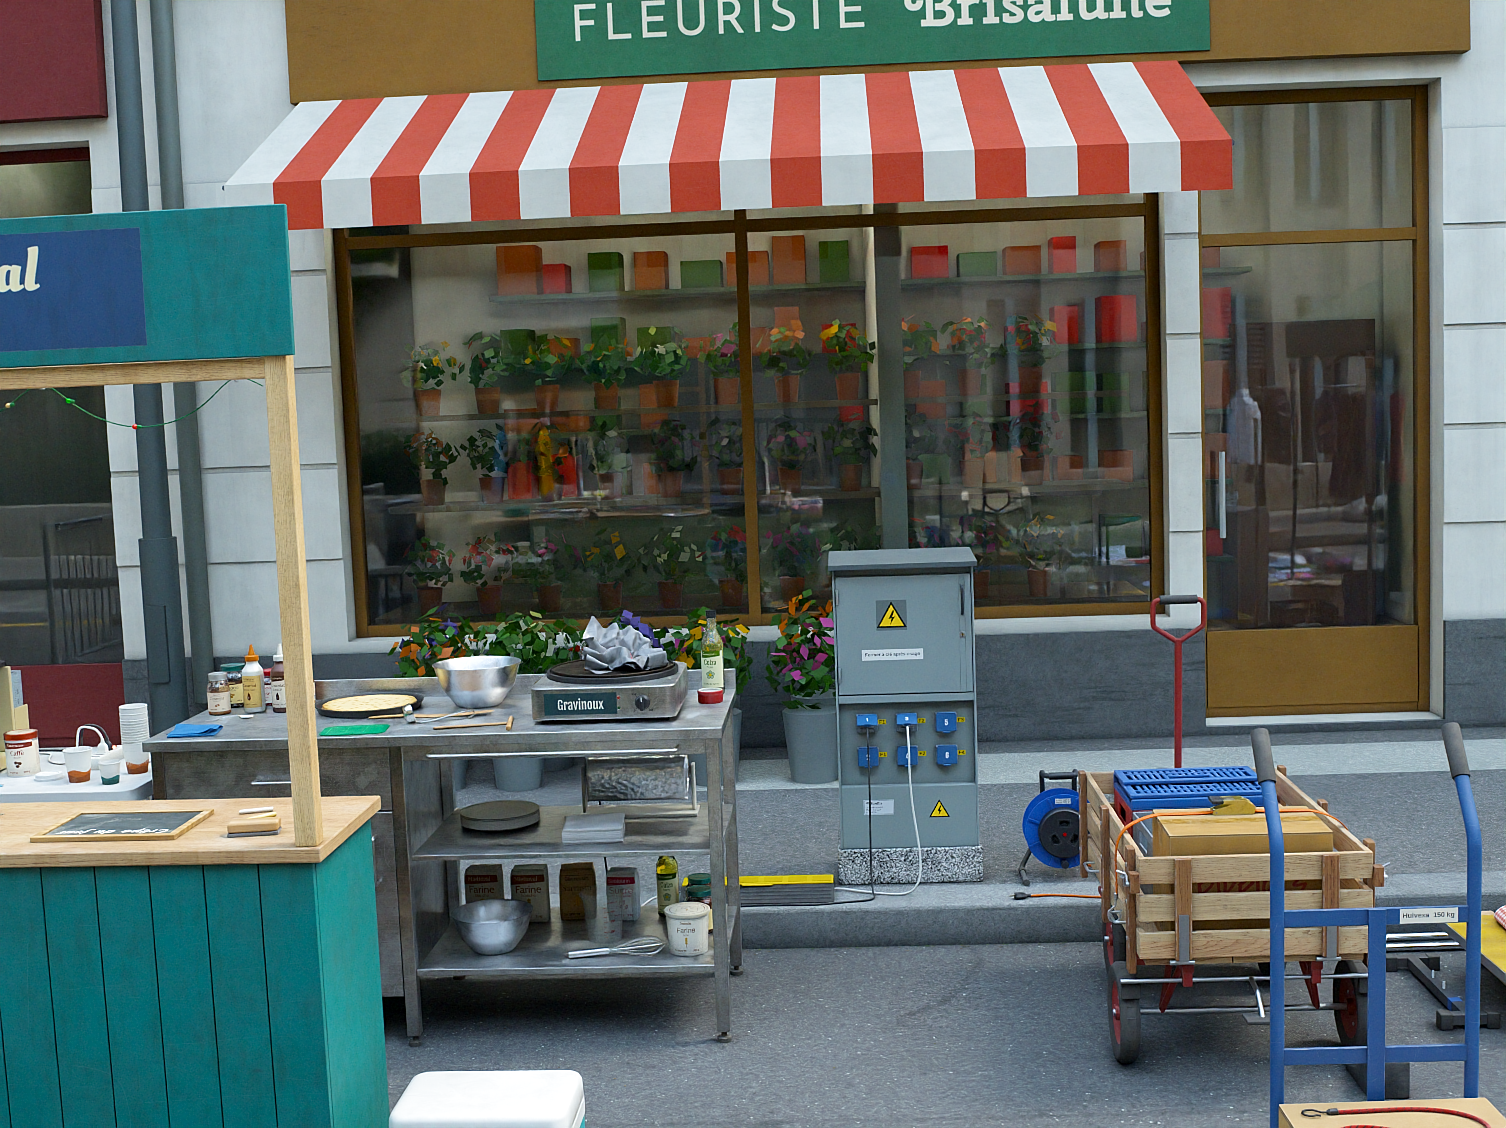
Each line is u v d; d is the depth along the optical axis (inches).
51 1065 132.31
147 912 130.64
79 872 130.62
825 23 298.75
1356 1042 168.81
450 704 199.18
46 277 125.50
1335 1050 116.67
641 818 197.29
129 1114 132.36
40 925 131.22
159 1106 132.16
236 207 124.27
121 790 184.35
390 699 199.35
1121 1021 169.17
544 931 196.78
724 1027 183.16
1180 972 170.13
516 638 285.25
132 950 131.01
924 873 223.19
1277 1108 117.05
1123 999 169.49
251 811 140.67
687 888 194.83
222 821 138.33
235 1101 131.78
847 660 221.36
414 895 190.49
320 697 205.65
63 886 130.80
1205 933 165.03
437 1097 137.93
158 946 130.86
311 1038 130.93
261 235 124.37
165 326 125.41
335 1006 133.73
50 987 131.75
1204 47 295.73
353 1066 137.86
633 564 333.20
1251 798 189.02
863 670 221.38
